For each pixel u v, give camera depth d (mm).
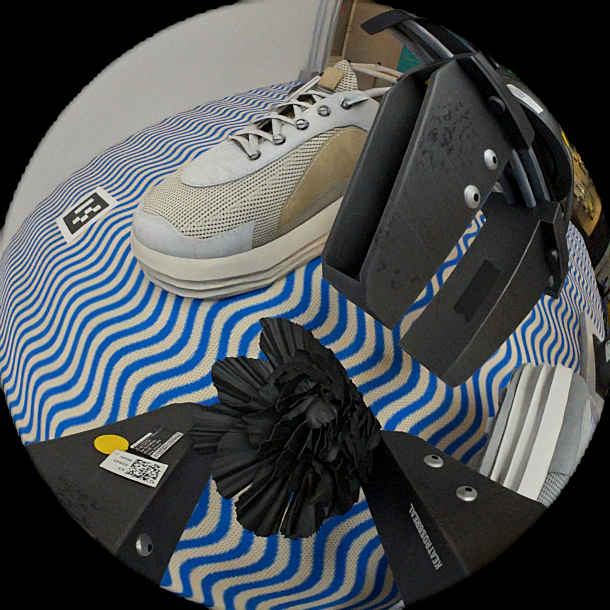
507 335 85
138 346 162
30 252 187
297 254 192
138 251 149
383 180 70
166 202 139
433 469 61
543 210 71
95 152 285
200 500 121
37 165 178
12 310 149
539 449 67
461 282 90
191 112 380
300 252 193
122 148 302
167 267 151
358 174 68
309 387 74
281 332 96
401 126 66
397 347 187
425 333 91
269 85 505
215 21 238
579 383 77
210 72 357
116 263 194
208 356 167
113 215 223
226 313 184
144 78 257
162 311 178
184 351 166
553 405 75
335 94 133
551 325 223
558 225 68
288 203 156
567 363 200
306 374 79
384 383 172
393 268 56
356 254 76
